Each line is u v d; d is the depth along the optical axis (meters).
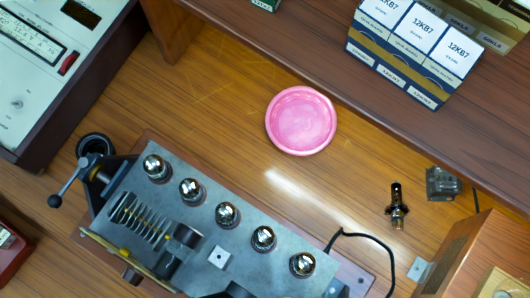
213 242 0.849
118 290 1.030
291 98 1.091
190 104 1.099
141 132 1.088
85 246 1.027
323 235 1.051
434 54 0.555
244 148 1.082
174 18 0.988
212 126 1.091
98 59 1.007
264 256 0.846
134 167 0.871
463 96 0.648
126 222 0.855
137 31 1.078
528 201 0.625
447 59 0.554
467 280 0.854
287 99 1.089
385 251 1.046
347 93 0.648
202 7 0.668
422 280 1.002
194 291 0.835
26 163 0.989
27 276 1.034
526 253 0.863
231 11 0.667
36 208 1.058
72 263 1.039
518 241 0.866
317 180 1.071
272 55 0.657
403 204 1.026
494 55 0.658
